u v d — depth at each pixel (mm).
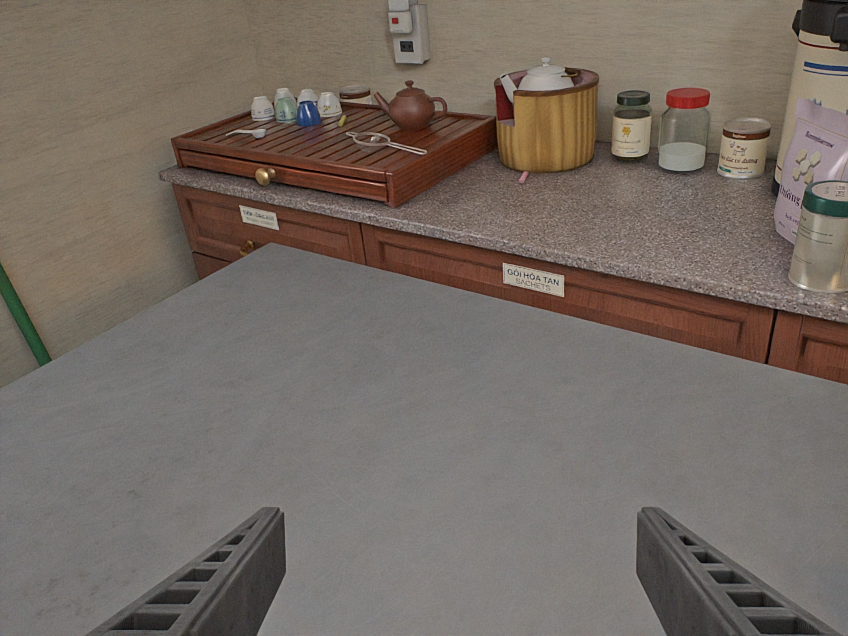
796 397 744
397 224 1180
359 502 668
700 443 697
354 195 1257
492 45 1487
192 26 1726
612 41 1341
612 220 1096
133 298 1769
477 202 1207
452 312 957
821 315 847
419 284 1035
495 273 1135
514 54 1468
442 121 1445
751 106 1255
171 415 812
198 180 1446
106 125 1606
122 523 671
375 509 659
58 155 1533
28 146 1478
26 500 710
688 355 825
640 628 531
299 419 785
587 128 1278
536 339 882
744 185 1170
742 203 1109
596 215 1117
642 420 734
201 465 733
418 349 886
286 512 665
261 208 1393
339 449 736
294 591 587
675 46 1280
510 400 782
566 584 570
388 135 1393
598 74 1386
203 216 1523
